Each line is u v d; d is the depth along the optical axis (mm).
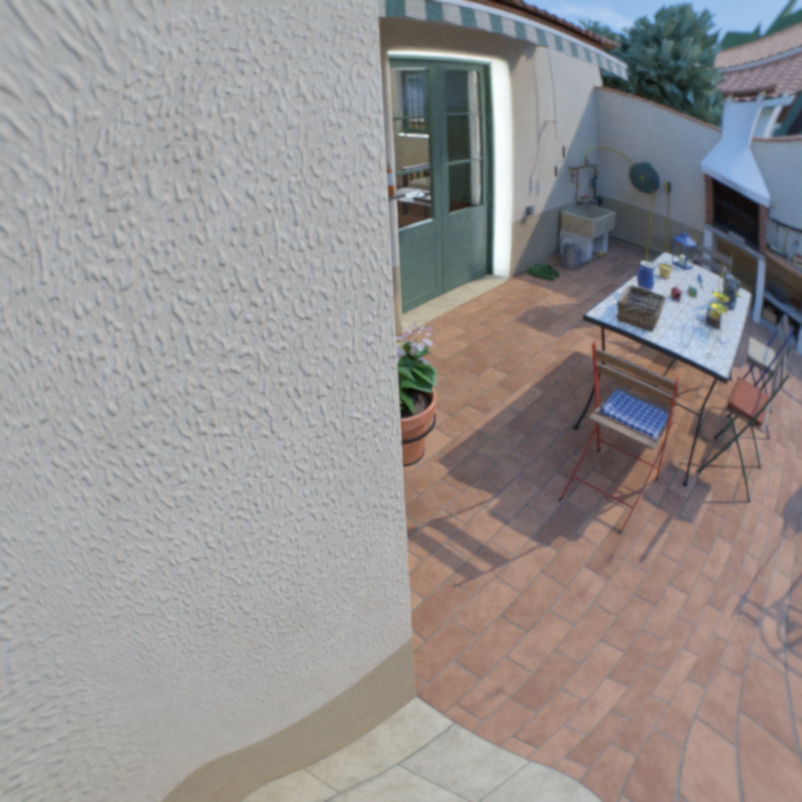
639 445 2690
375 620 1106
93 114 297
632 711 1354
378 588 1050
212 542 659
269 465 687
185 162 430
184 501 599
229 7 330
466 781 1227
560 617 1873
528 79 3677
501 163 4061
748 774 1096
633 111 4350
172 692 687
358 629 1067
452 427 2924
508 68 3439
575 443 2748
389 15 1406
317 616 924
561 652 1728
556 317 3971
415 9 1458
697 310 2467
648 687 1442
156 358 502
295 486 741
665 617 1747
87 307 415
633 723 1290
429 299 4250
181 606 652
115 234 408
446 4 1527
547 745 1331
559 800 1075
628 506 2332
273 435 672
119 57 285
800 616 1463
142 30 287
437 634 1866
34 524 412
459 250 4286
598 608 1875
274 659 879
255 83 436
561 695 1547
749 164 3119
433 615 1944
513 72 3504
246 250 534
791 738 1162
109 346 452
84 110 287
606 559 2086
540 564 2112
